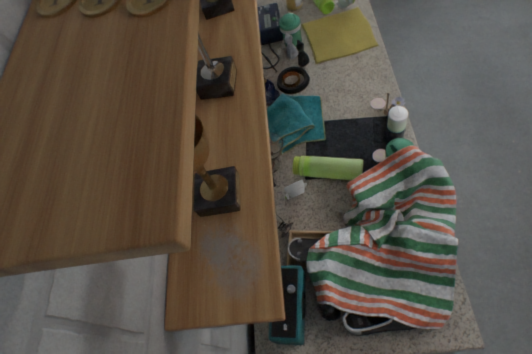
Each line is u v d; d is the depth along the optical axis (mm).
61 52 352
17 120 317
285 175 1268
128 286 512
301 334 949
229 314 573
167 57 312
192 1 349
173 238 228
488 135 2128
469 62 2400
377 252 997
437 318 913
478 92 2279
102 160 273
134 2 359
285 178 1263
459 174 2056
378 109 1312
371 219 1076
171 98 287
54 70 340
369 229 1025
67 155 283
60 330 378
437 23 2622
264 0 1753
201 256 630
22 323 336
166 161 258
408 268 957
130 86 305
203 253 632
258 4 1749
